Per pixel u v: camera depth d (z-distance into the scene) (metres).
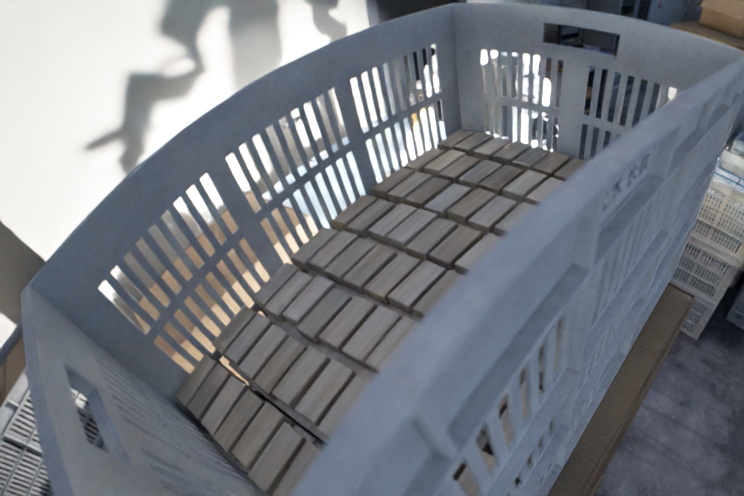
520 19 0.302
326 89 0.258
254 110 0.202
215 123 0.173
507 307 0.120
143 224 0.164
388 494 0.104
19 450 0.324
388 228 0.379
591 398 0.454
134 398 0.177
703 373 2.336
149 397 0.215
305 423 0.302
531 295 0.133
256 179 1.585
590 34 2.999
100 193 0.669
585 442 0.467
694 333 2.389
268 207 0.294
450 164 0.441
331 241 0.367
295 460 0.274
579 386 0.344
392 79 0.322
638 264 0.293
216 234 0.871
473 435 0.123
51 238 0.524
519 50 0.346
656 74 0.324
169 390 0.273
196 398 0.280
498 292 0.091
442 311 0.088
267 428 0.280
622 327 0.381
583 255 0.149
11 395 0.278
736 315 2.450
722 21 1.324
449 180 0.421
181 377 0.284
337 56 0.235
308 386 0.306
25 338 0.066
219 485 0.208
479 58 0.369
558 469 0.436
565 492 0.442
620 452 2.085
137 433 0.140
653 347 0.530
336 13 1.128
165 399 0.263
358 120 0.326
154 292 0.767
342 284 0.359
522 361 0.135
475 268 0.093
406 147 0.425
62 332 0.103
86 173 0.542
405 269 0.357
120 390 0.161
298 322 0.325
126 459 0.110
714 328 2.487
